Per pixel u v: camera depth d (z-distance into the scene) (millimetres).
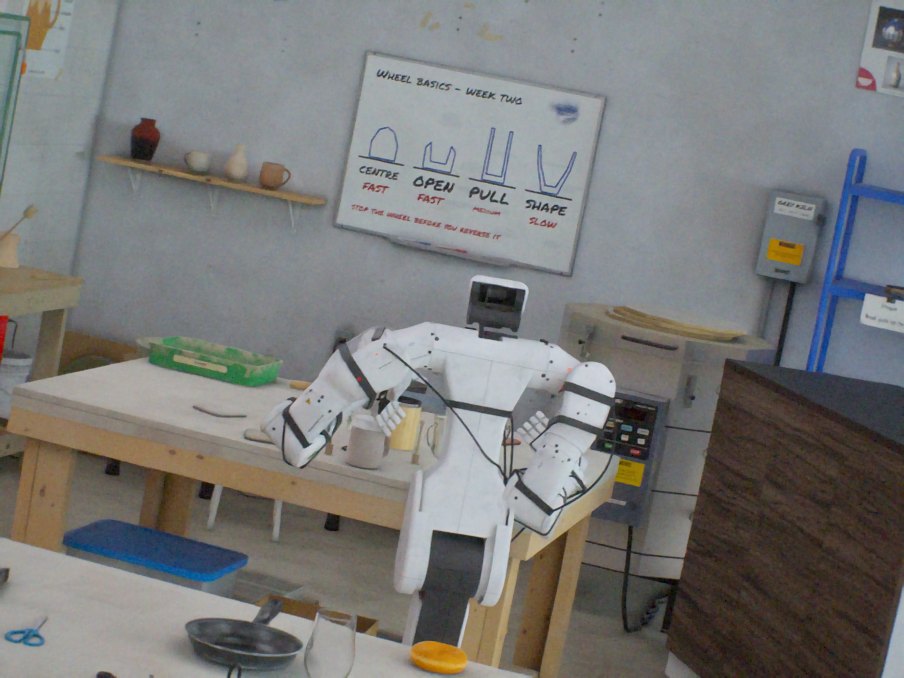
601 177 8907
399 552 4870
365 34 9111
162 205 9389
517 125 8961
